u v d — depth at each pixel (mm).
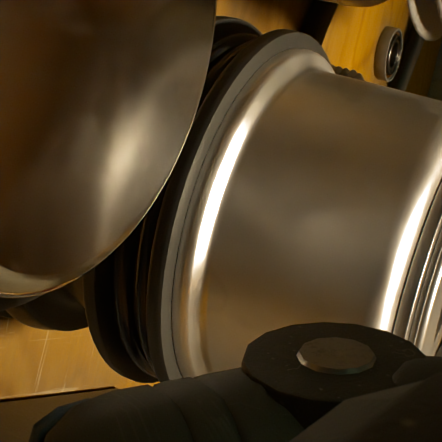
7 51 89
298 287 156
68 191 106
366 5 290
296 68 180
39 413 241
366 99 169
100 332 180
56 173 103
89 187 110
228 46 184
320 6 358
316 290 154
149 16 111
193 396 79
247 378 84
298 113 167
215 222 163
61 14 95
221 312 166
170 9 115
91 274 172
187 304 166
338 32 405
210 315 168
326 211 155
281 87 174
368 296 150
